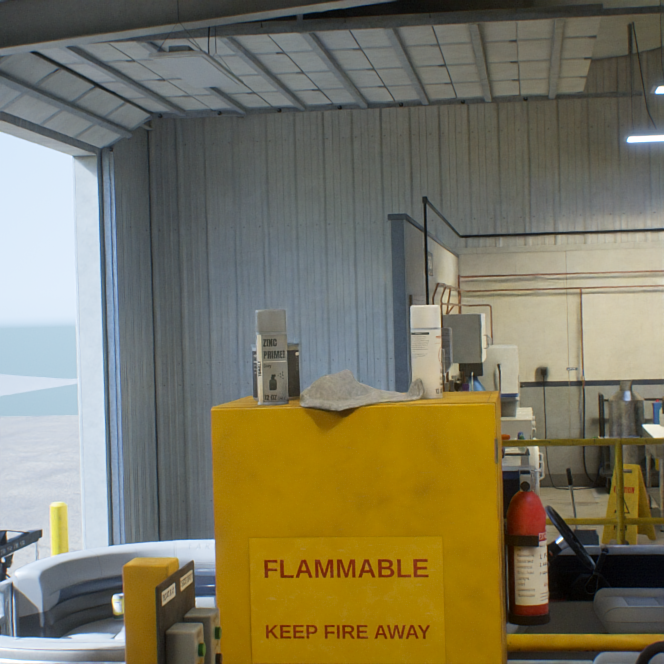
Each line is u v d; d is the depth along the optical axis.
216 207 15.627
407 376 8.855
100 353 13.964
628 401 14.539
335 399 3.074
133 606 2.496
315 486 3.018
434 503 2.987
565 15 9.653
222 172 15.612
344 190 15.441
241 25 9.996
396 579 2.998
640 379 15.054
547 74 12.250
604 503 13.829
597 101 15.079
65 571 6.965
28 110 11.593
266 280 15.542
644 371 15.048
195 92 12.697
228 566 3.045
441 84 12.620
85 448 13.998
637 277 15.042
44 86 11.300
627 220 15.053
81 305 13.982
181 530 15.733
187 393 15.677
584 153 15.080
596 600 6.927
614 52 14.741
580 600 7.133
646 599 6.801
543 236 15.173
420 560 2.991
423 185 15.330
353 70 11.774
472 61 11.514
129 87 12.044
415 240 9.591
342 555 3.012
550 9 9.718
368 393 3.116
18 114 11.538
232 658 3.048
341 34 10.261
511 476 8.931
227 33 9.955
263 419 3.031
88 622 7.063
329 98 13.263
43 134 12.405
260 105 13.581
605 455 14.410
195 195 15.655
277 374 3.078
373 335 15.421
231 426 3.040
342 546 3.012
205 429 15.678
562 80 12.593
